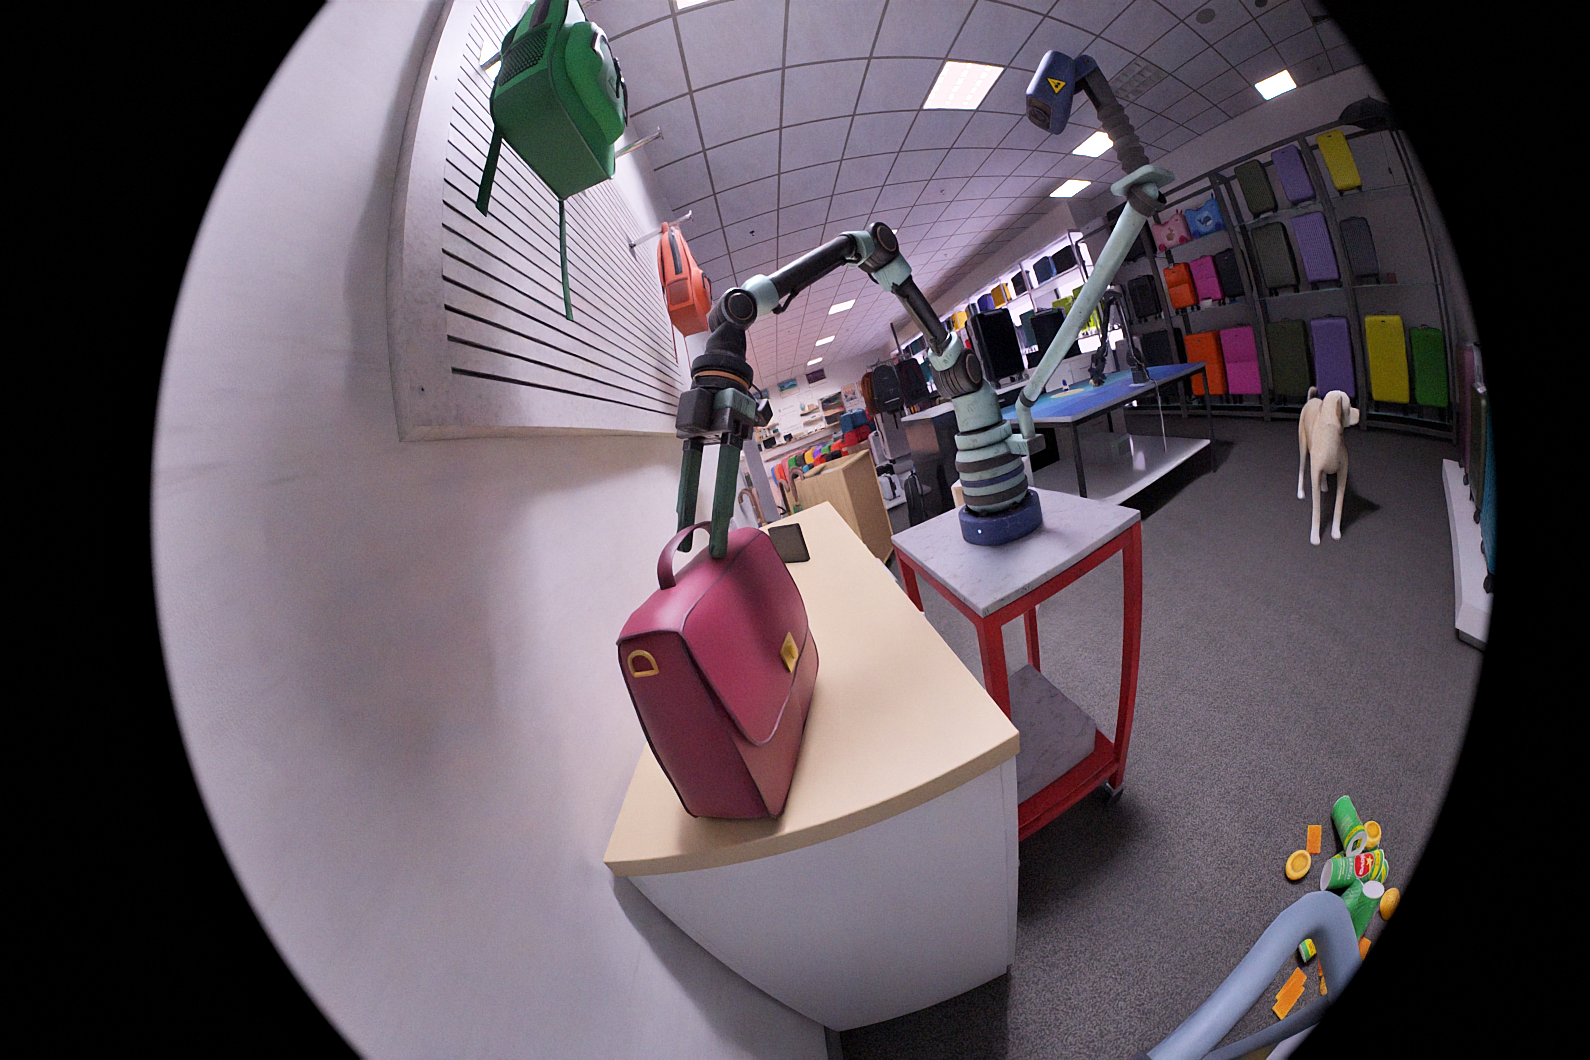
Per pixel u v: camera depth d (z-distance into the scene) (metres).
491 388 0.298
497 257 0.315
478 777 0.179
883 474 4.722
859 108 2.085
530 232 0.397
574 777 0.292
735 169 2.442
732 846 0.265
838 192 3.303
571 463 0.499
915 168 3.123
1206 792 0.531
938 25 1.286
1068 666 1.281
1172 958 0.247
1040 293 5.594
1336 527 0.694
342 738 0.075
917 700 0.375
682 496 0.388
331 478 0.110
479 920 0.104
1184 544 1.503
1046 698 0.846
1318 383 1.327
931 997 0.411
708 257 3.743
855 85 1.822
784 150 2.401
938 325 0.607
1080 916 0.486
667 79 1.320
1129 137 0.194
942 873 0.313
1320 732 0.329
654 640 0.254
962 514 0.757
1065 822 0.742
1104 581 1.633
